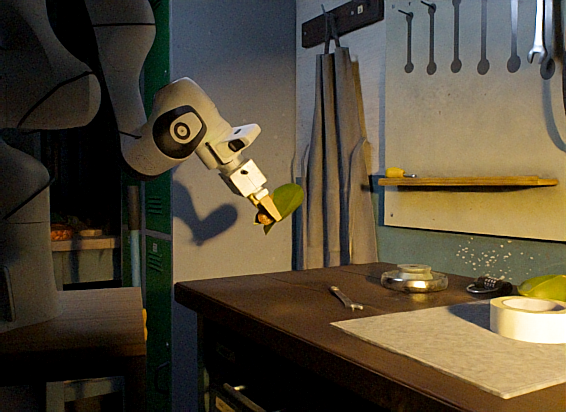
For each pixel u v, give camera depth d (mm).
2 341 649
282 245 1834
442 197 1275
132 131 1003
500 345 669
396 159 1406
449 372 573
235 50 1718
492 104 1153
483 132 1174
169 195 1644
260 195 1015
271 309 882
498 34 1137
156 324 1772
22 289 721
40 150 7290
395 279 1039
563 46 1017
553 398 512
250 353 959
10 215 720
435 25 1285
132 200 1288
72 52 4632
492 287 1014
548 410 485
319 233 1683
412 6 1347
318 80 1619
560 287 810
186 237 1647
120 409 2553
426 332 729
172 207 1623
